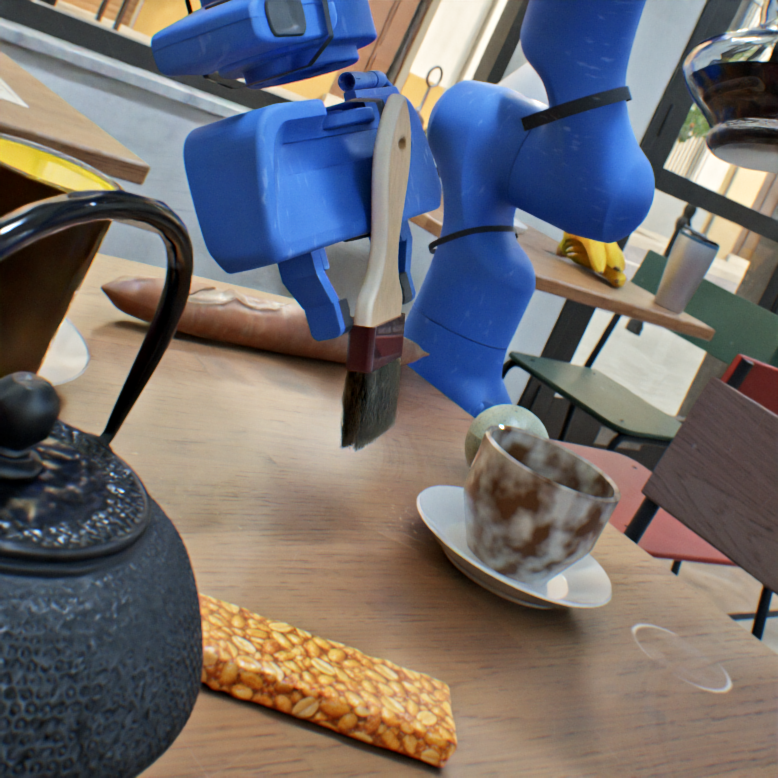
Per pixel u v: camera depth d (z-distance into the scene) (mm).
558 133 1140
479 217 1189
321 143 607
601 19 1107
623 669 622
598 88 1133
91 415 635
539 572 653
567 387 2732
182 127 2401
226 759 405
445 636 568
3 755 265
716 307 2972
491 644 582
